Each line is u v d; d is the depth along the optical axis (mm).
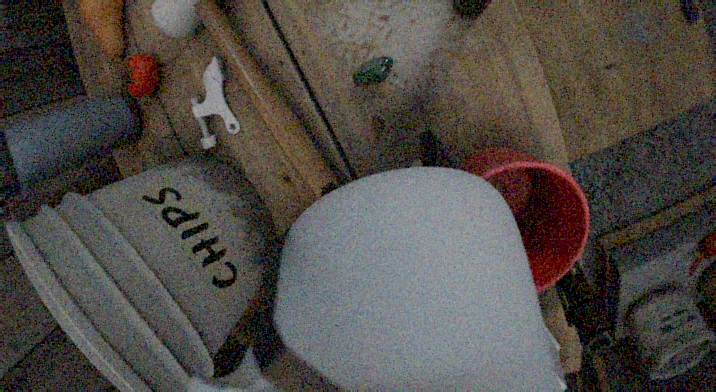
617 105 765
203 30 256
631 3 590
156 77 281
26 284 226
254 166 311
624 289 794
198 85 286
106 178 415
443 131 243
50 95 318
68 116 223
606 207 928
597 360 837
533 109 213
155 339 148
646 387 646
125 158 379
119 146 312
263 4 235
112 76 319
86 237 144
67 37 346
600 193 920
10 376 143
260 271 306
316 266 53
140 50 287
